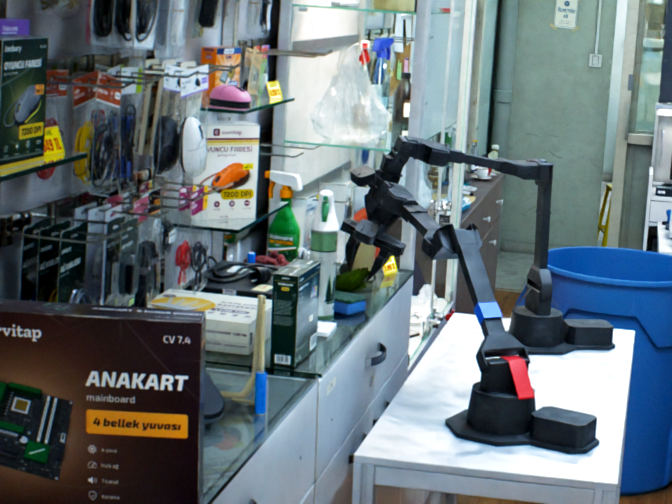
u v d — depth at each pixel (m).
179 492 1.689
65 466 1.656
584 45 8.910
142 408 1.664
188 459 1.685
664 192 7.137
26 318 1.619
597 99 8.956
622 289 4.567
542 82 8.956
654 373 4.668
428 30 3.345
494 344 2.608
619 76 13.047
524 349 2.640
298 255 3.287
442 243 2.719
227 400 2.252
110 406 1.656
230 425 2.127
